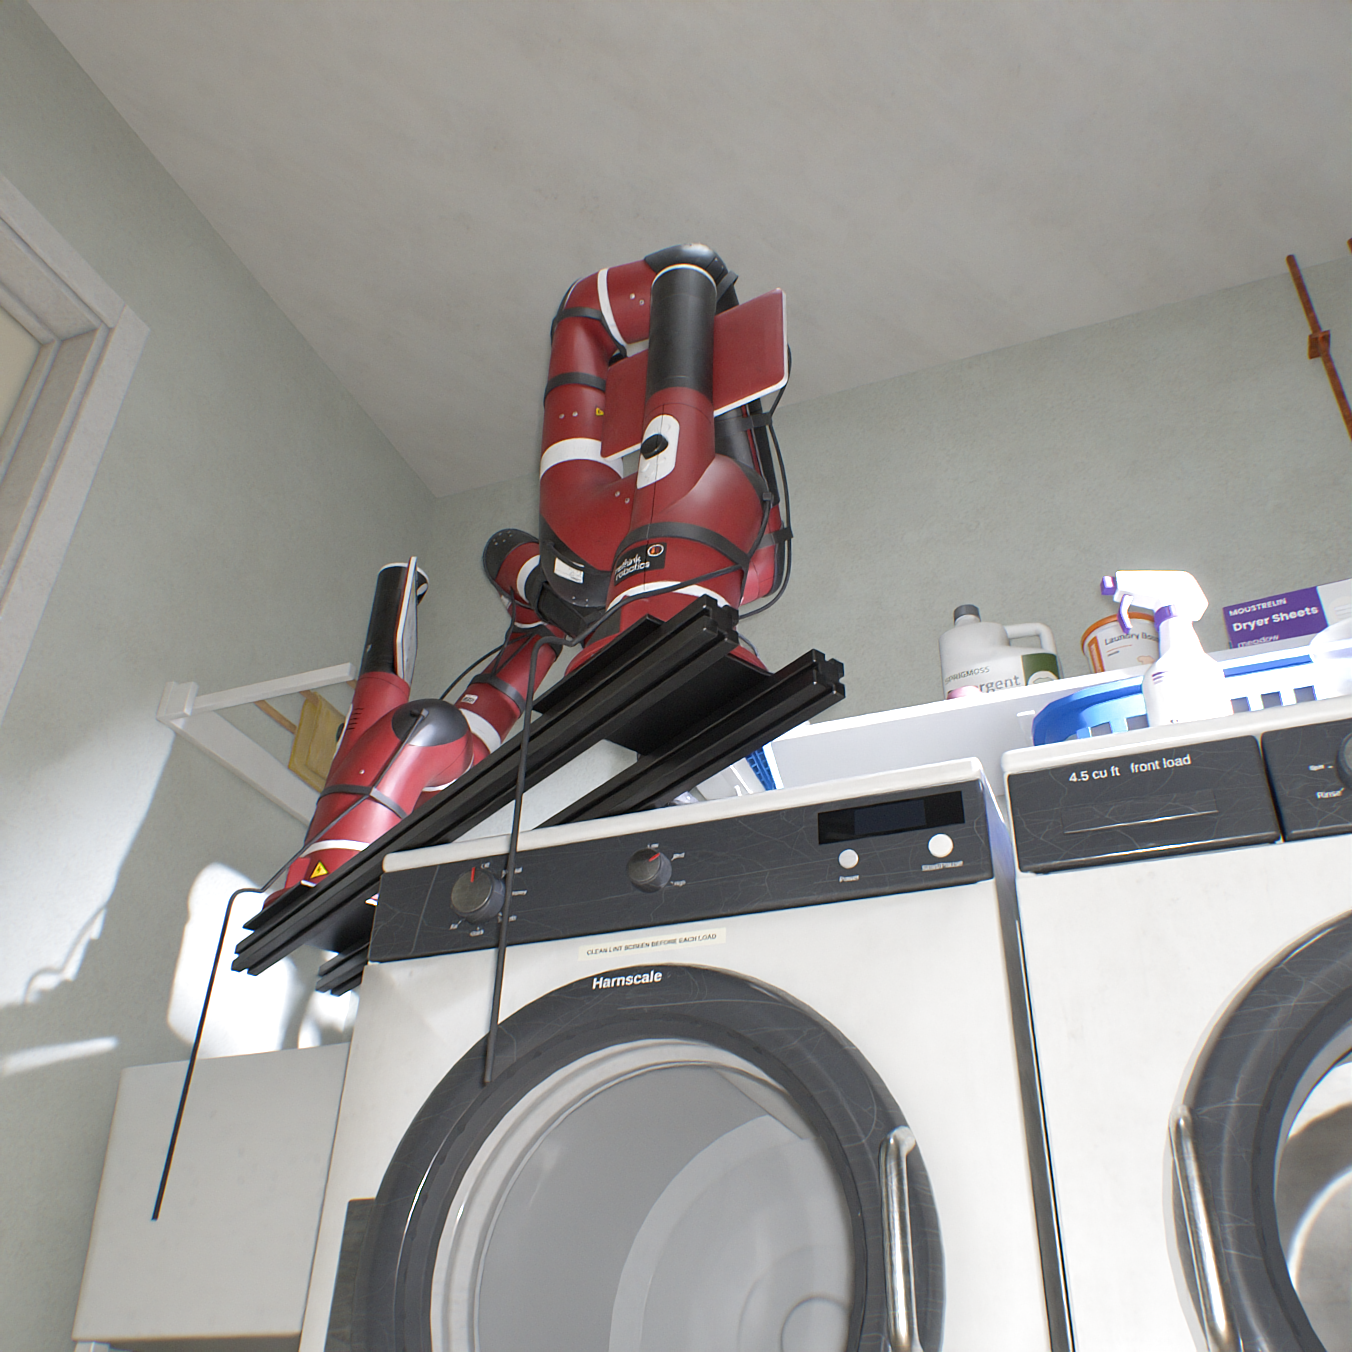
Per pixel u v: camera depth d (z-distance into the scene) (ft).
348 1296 3.739
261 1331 4.983
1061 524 7.771
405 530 9.588
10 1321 5.311
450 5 6.794
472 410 9.322
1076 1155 3.301
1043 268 8.161
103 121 7.217
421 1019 4.270
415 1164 3.817
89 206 6.983
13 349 6.742
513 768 4.165
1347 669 4.894
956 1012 3.613
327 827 5.648
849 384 9.037
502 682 7.069
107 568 6.616
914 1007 3.666
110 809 6.336
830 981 3.803
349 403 9.163
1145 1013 3.422
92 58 7.084
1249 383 7.803
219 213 7.927
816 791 4.159
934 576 7.920
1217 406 7.802
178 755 6.859
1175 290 8.289
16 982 5.638
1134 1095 3.325
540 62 7.054
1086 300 8.370
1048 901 3.683
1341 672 4.897
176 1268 5.254
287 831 7.616
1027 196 7.716
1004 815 6.902
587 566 4.845
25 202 6.482
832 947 3.858
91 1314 5.299
